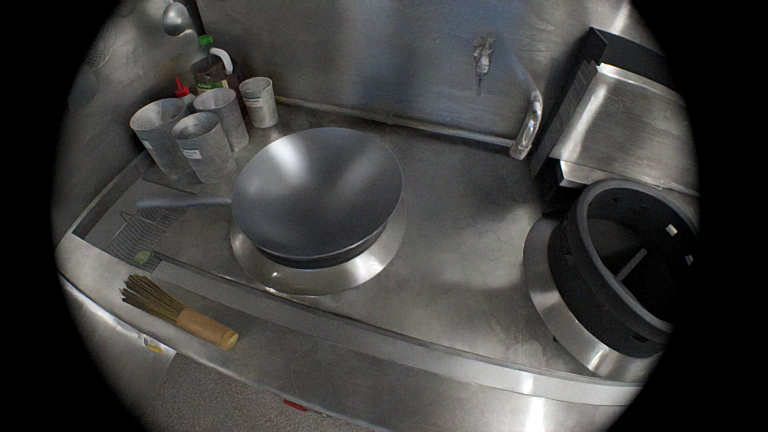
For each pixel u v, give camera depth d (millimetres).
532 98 271
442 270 662
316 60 934
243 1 835
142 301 492
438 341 558
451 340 560
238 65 1026
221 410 1059
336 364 482
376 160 761
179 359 1174
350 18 804
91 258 583
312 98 1054
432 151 944
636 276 738
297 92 1052
